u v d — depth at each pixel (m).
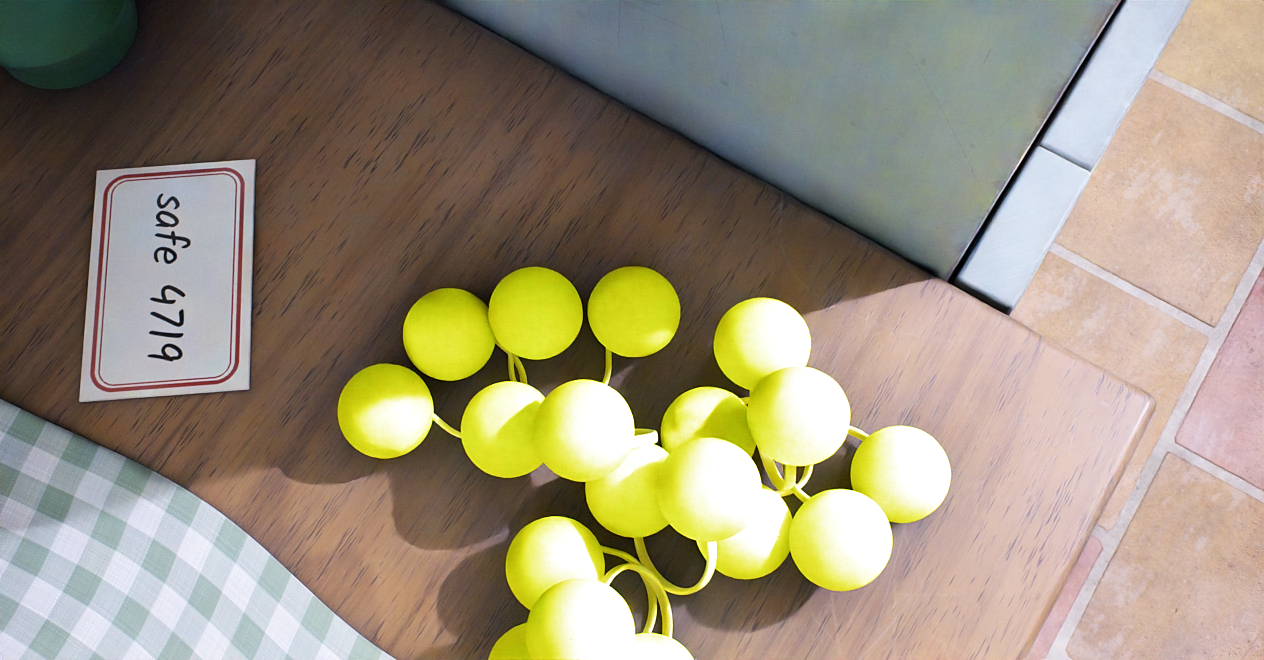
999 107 0.324
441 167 0.431
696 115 0.422
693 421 0.370
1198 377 1.327
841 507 0.352
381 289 0.416
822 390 0.350
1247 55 1.460
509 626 0.378
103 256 0.419
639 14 0.387
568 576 0.355
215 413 0.401
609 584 0.382
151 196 0.426
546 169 0.431
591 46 0.423
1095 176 1.407
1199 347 1.338
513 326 0.377
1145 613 1.242
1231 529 1.270
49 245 0.422
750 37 0.363
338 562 0.385
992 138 0.338
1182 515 1.275
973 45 0.309
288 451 0.397
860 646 0.375
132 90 0.442
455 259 0.419
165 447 0.398
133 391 0.403
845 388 0.403
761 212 0.425
